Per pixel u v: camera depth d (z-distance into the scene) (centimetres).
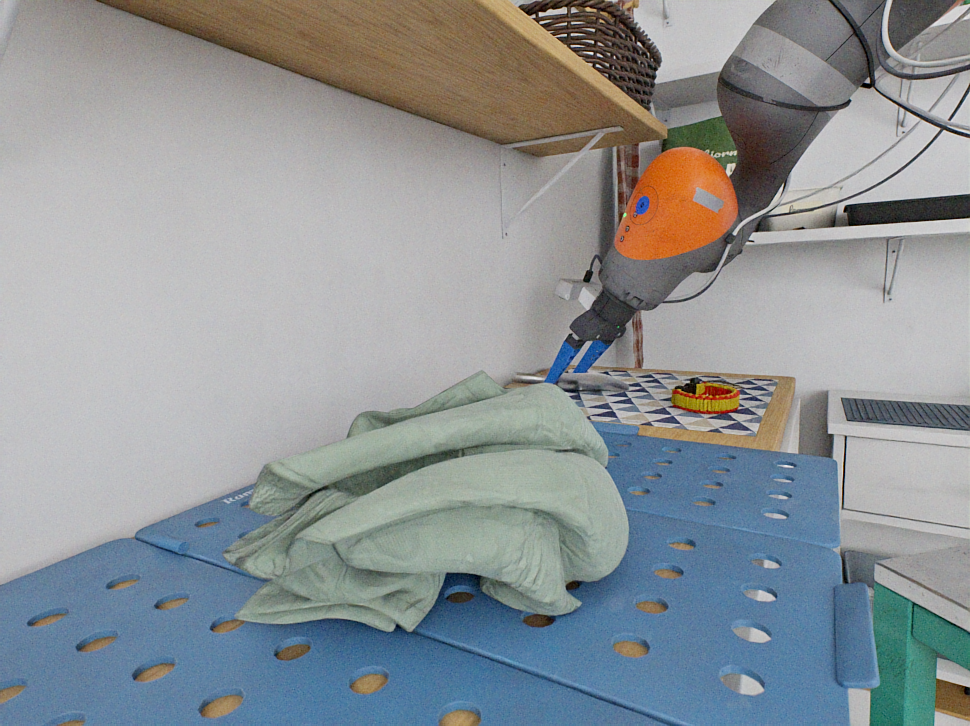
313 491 32.2
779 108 64.1
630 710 25.6
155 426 48.6
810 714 24.8
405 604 31.2
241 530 44.1
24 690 28.2
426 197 79.5
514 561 29.2
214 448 53.3
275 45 52.0
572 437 38.2
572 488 30.3
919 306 122.1
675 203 70.5
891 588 42.8
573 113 78.2
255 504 28.0
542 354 114.6
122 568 39.2
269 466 28.6
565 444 38.2
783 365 135.8
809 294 131.3
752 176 74.9
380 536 27.9
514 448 36.5
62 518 43.2
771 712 24.9
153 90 47.5
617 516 32.5
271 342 58.2
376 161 70.5
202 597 35.2
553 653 28.8
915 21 61.2
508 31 50.5
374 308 71.2
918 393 124.2
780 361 136.0
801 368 134.1
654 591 33.9
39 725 26.0
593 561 30.9
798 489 48.1
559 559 30.7
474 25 49.0
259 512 28.2
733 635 29.9
